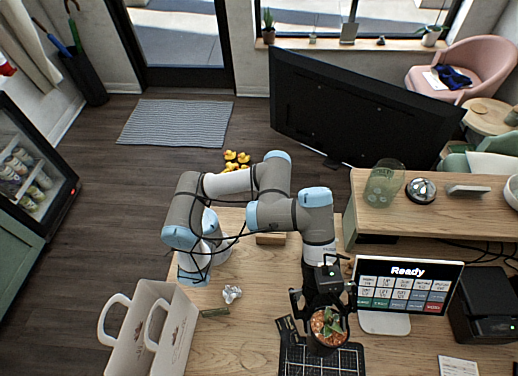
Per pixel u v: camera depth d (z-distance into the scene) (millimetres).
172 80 2823
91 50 2562
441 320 884
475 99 1853
